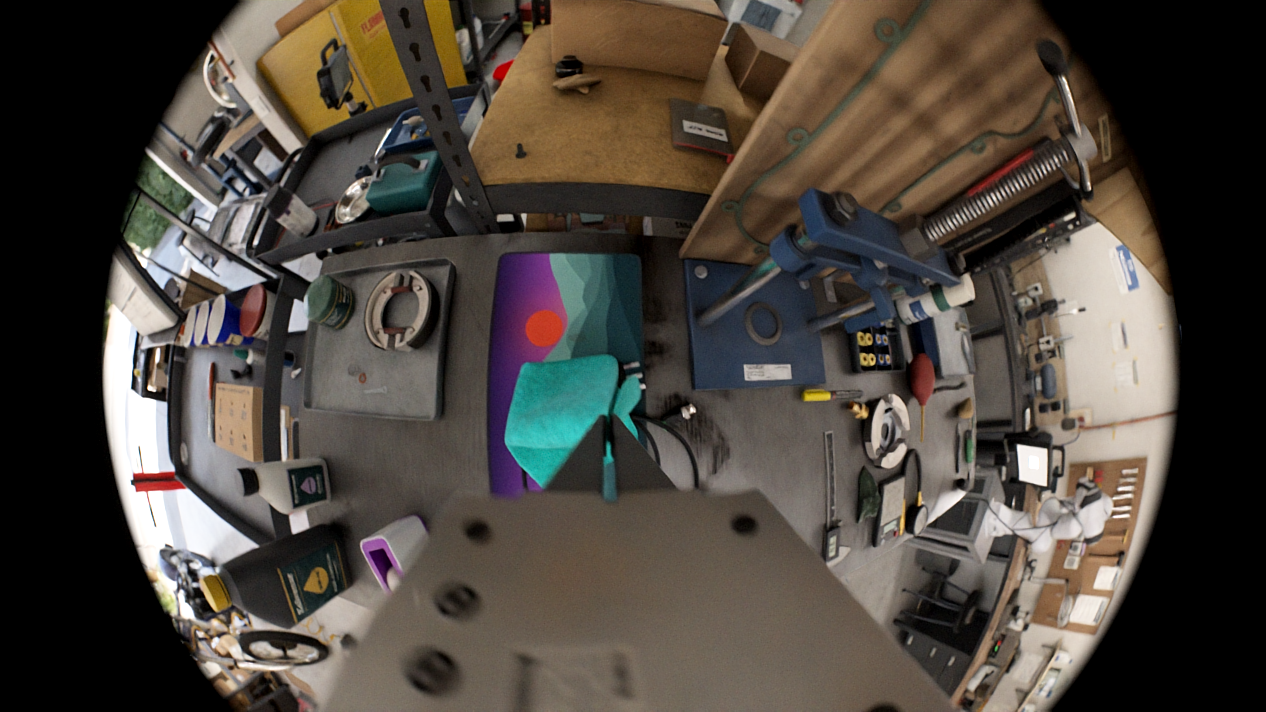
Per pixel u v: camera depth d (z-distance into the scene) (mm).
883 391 423
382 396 288
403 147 393
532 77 359
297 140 478
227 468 174
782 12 1103
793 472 366
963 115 88
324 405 264
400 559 199
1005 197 71
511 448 291
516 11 1324
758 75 390
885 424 413
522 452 297
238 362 223
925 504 410
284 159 835
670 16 284
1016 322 855
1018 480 374
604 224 750
